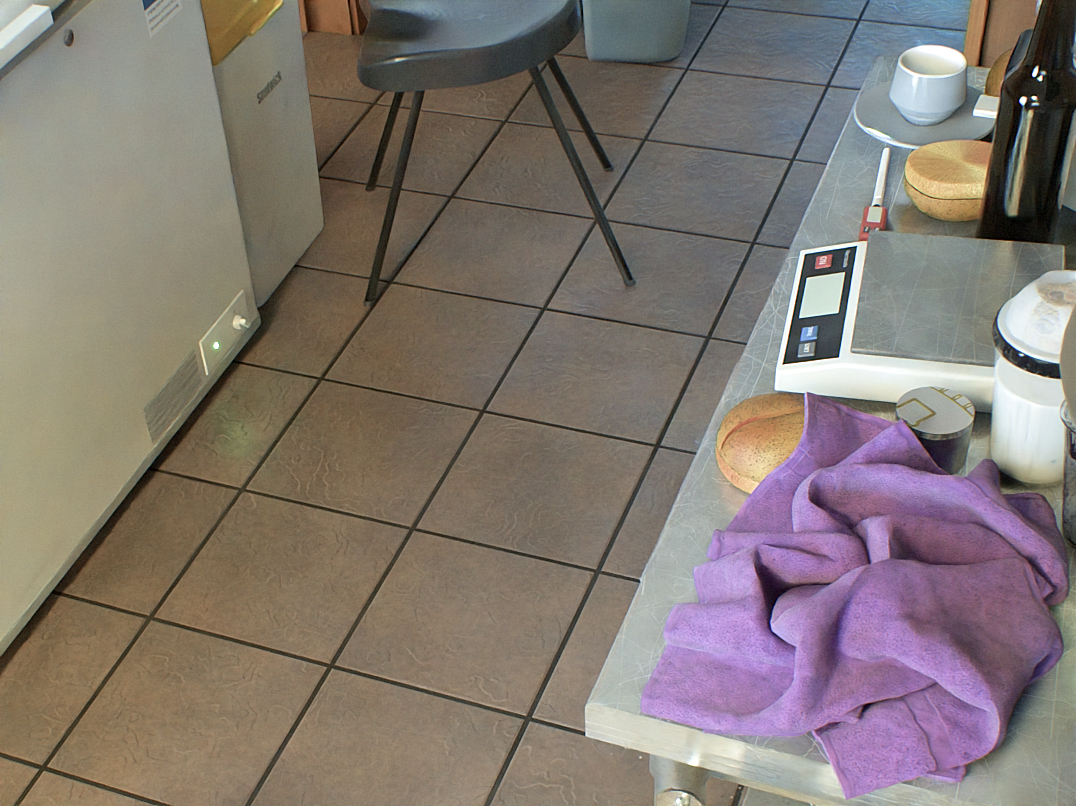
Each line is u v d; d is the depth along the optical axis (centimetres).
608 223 296.1
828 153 327.7
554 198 325.0
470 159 338.6
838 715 112.9
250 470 273.3
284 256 310.7
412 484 267.0
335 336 298.4
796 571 121.6
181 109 256.6
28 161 223.1
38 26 214.0
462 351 291.6
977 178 154.9
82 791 226.9
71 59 227.2
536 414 277.0
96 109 235.3
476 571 251.1
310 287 310.4
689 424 271.5
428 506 263.1
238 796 223.8
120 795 225.8
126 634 248.2
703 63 358.7
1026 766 111.9
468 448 272.3
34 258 229.2
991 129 167.4
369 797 221.6
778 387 142.1
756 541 126.3
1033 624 118.0
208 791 224.9
